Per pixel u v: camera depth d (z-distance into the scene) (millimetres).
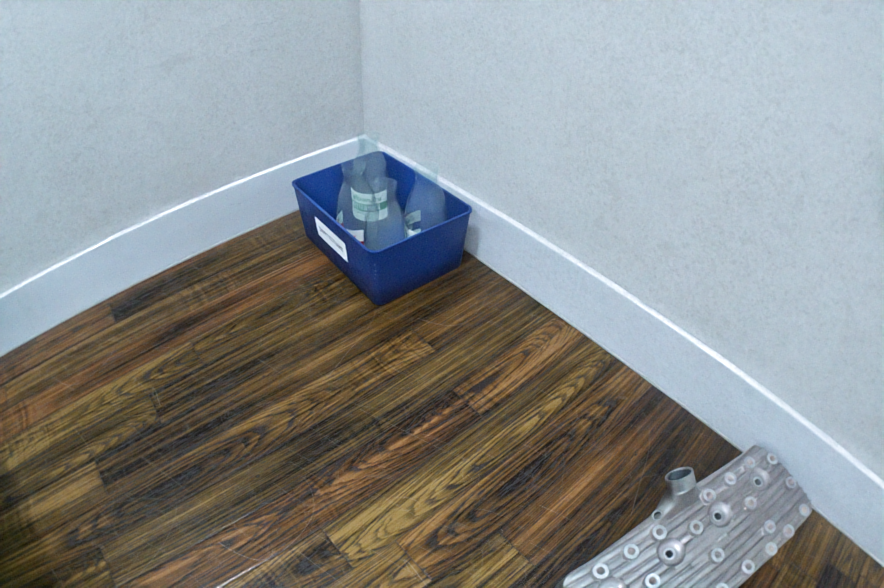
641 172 786
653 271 850
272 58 1094
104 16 779
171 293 1110
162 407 872
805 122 525
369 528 724
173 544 675
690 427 849
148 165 1029
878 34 380
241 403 891
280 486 771
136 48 866
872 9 370
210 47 979
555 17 771
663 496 680
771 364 713
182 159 1081
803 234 593
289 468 797
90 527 671
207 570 650
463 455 824
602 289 944
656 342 886
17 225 860
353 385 931
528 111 919
